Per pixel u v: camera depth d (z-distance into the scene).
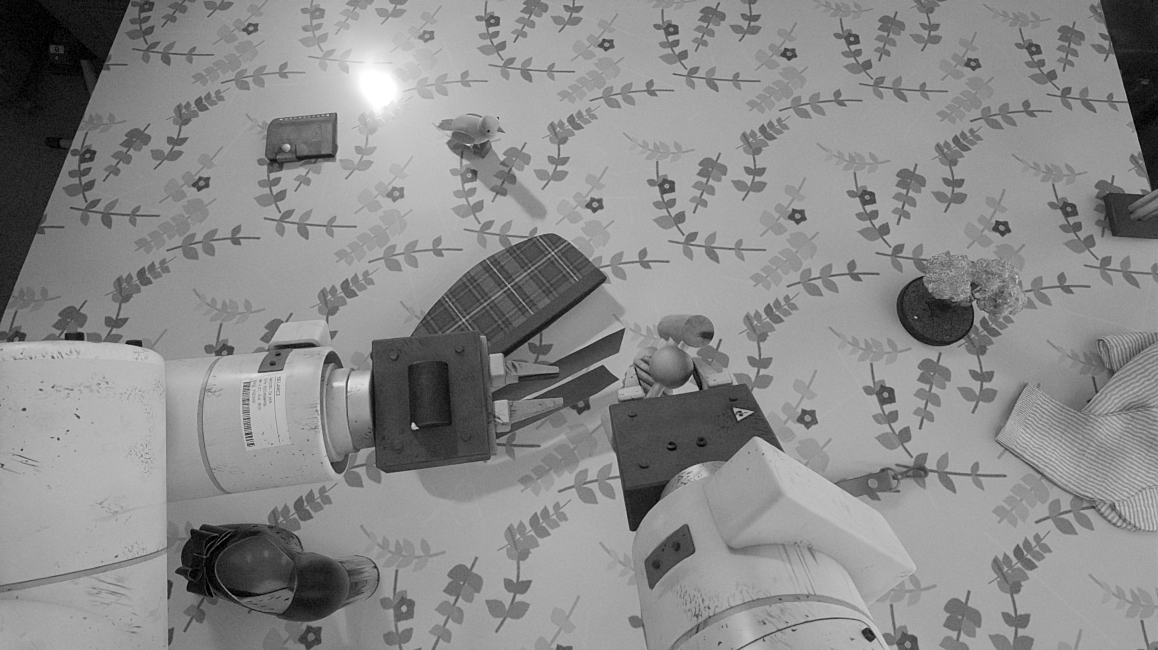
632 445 0.361
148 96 0.843
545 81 0.847
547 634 0.622
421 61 0.860
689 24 0.879
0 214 1.785
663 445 0.357
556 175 0.798
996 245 0.763
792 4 0.891
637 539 0.299
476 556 0.647
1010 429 0.681
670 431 0.367
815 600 0.229
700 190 0.790
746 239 0.767
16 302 0.743
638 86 0.844
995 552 0.645
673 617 0.246
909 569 0.268
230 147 0.815
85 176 0.801
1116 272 0.750
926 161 0.803
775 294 0.742
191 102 0.839
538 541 0.651
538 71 0.853
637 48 0.865
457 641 0.620
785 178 0.795
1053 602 0.629
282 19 0.886
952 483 0.669
